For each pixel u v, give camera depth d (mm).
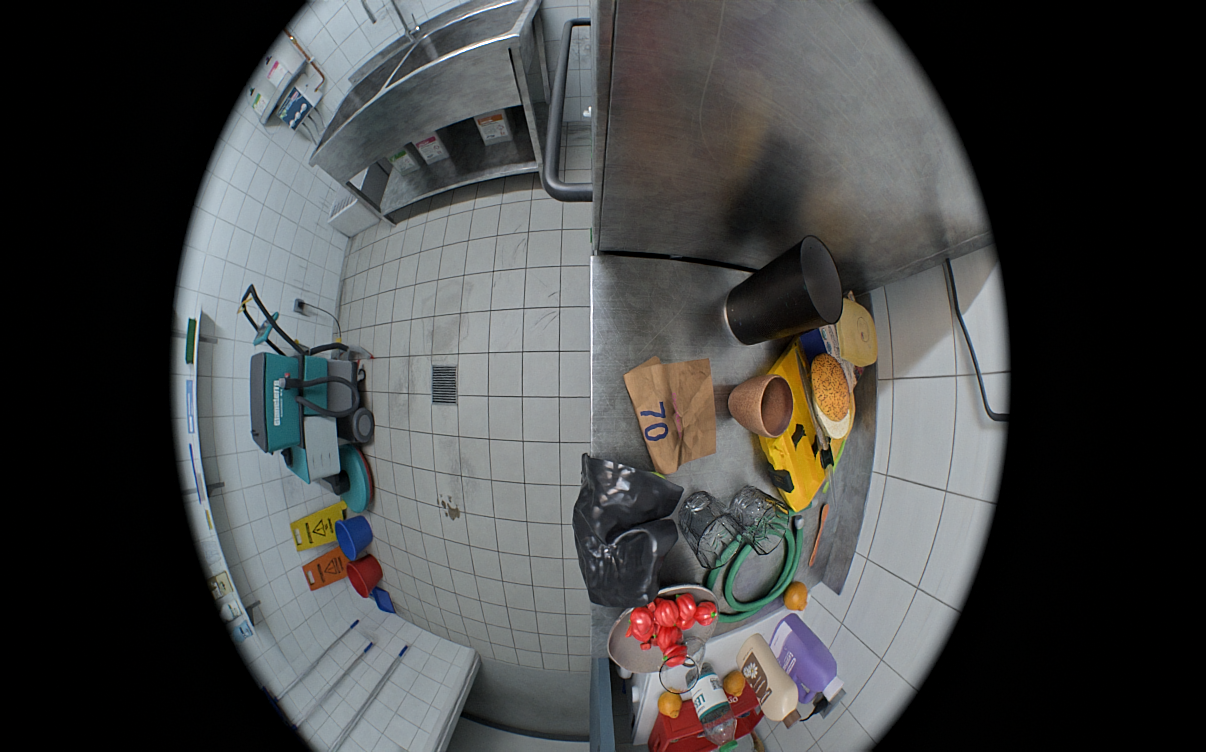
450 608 1203
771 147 142
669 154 190
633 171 220
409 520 1224
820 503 384
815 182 153
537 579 1218
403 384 1252
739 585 380
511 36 390
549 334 1260
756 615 376
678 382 389
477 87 562
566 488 1236
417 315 1265
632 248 385
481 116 882
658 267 399
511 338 1260
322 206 889
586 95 1099
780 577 374
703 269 400
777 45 50
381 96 392
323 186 828
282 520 544
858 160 89
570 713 1162
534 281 1269
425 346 1259
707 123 144
